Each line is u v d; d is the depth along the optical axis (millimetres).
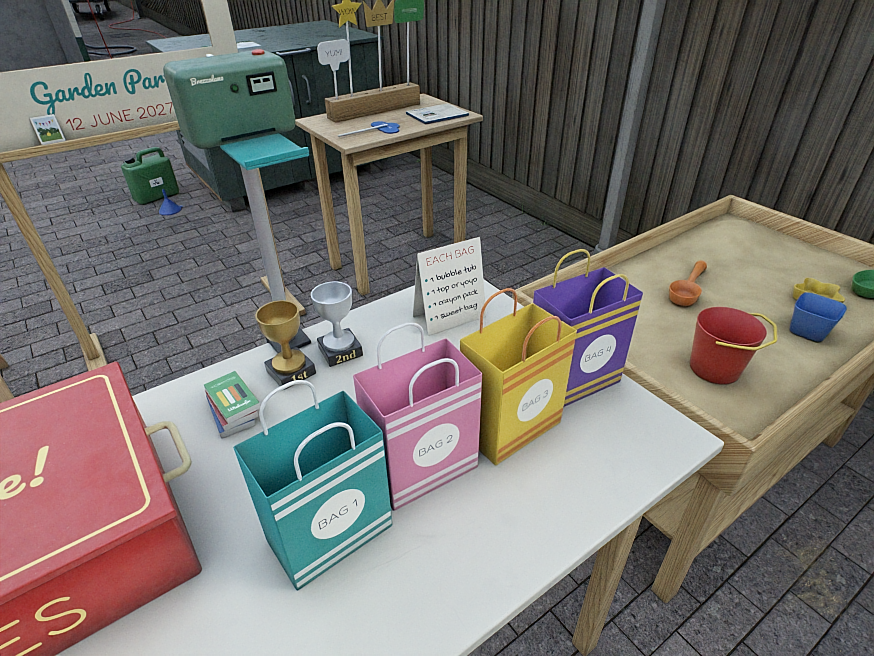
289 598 607
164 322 2231
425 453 663
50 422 655
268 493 625
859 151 1652
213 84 668
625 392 855
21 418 661
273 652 564
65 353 2087
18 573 507
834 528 1463
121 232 2861
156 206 3112
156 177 3106
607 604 1099
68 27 3902
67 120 1609
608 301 841
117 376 718
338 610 596
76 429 645
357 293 2380
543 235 2774
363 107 2183
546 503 699
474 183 3263
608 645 1240
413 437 634
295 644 570
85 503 565
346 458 556
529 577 622
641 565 1387
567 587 1345
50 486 582
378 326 999
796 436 1072
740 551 1419
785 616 1285
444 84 3146
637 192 2344
